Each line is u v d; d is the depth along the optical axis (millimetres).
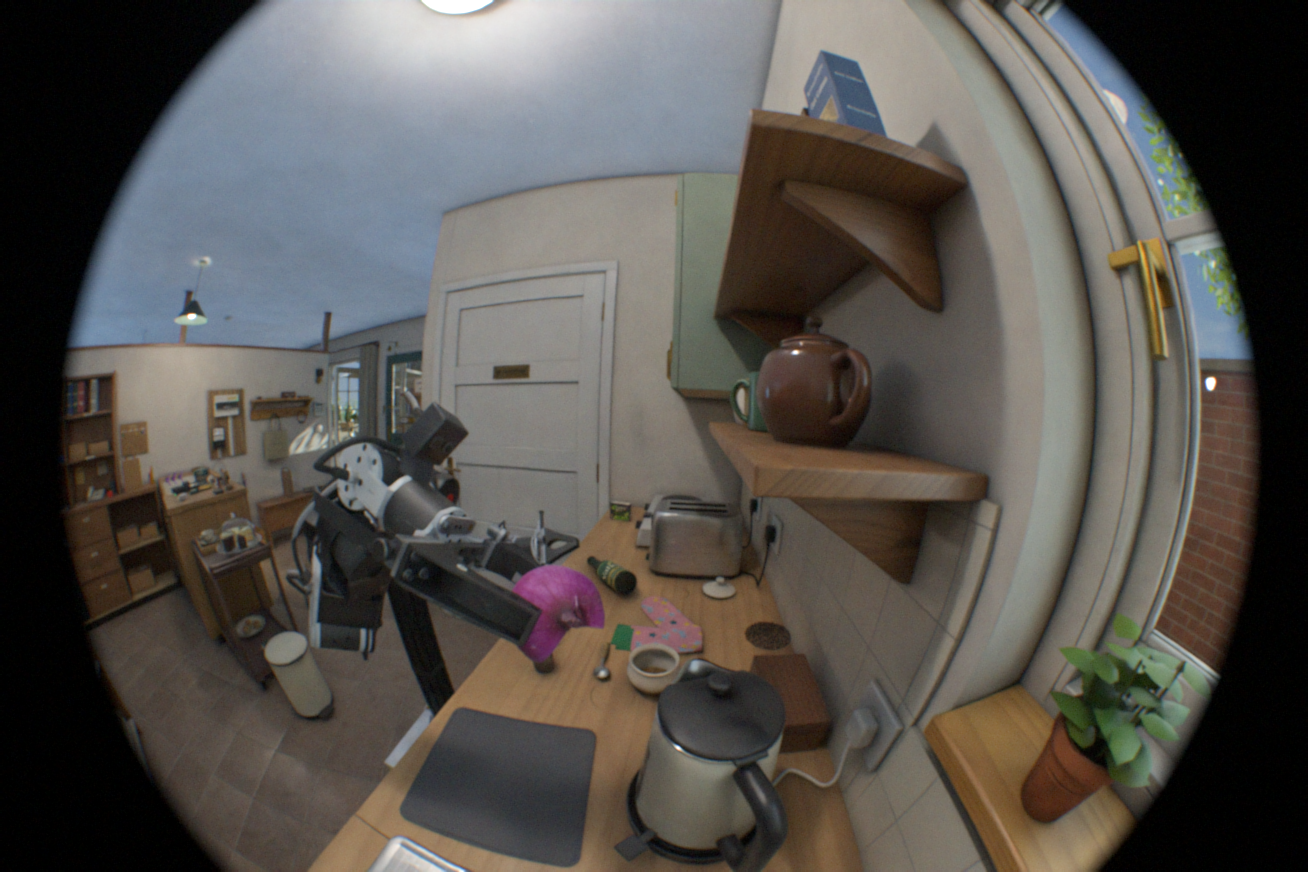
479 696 432
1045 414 132
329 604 208
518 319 1580
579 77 707
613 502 1421
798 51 383
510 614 180
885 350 368
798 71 429
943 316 243
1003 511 171
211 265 695
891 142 160
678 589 871
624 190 1419
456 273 1563
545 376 1591
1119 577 81
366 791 521
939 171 158
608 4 383
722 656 600
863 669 329
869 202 232
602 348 1534
